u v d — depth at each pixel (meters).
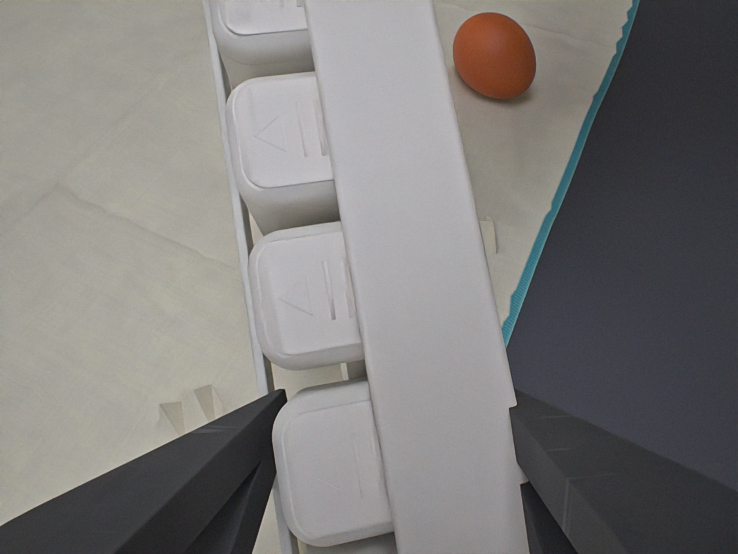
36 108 0.328
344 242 0.102
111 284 0.259
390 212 0.099
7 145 0.311
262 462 0.104
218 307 0.251
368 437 0.097
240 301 0.253
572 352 0.238
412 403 0.094
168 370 0.235
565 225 0.277
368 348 0.095
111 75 0.344
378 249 0.097
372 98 0.102
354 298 0.097
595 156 0.303
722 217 0.279
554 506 0.075
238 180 0.103
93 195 0.287
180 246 0.271
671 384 0.230
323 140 0.104
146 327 0.246
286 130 0.104
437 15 0.376
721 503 0.059
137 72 0.345
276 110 0.104
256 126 0.103
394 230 0.098
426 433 0.093
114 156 0.299
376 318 0.095
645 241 0.271
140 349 0.240
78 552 0.060
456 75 0.341
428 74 0.104
